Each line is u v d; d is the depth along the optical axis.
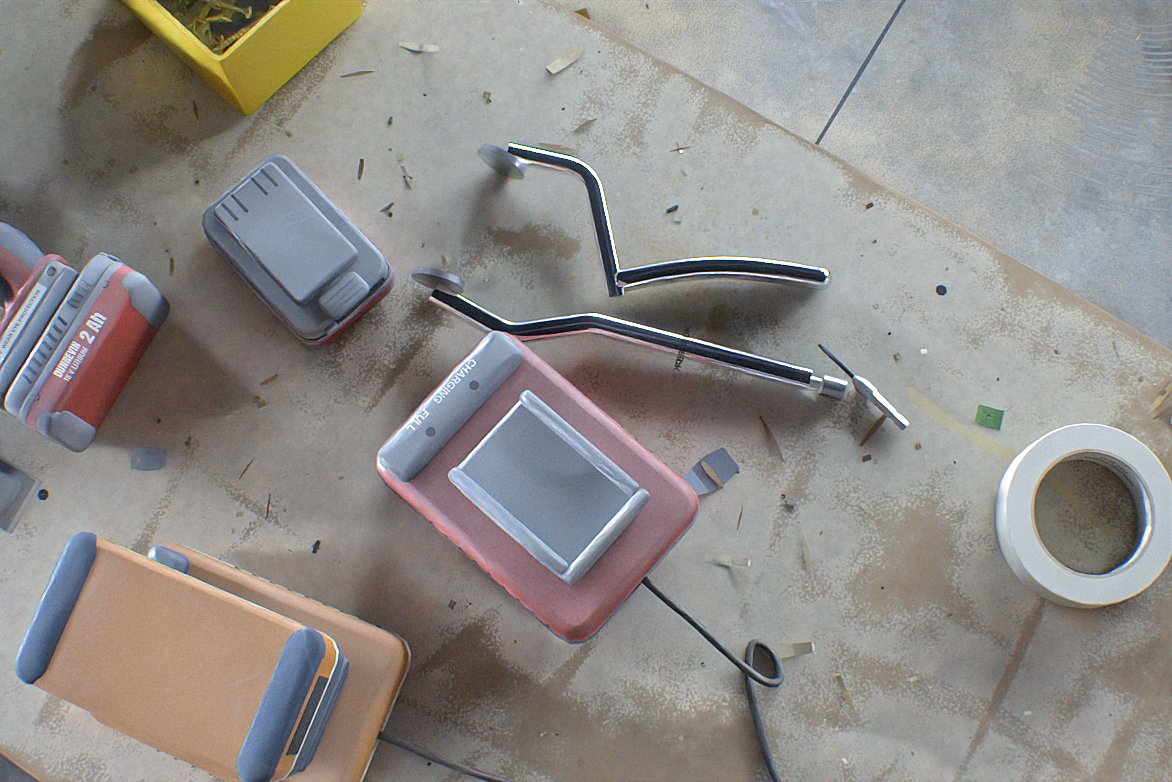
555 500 0.828
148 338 0.899
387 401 0.901
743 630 0.866
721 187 0.937
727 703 0.855
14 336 0.838
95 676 0.713
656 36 2.007
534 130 0.947
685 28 2.010
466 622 0.867
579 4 2.019
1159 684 0.857
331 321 0.878
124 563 0.728
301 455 0.892
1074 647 0.863
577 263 0.924
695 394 0.903
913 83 1.991
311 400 0.901
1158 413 0.900
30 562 0.874
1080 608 0.869
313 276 0.873
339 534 0.880
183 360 0.907
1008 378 0.906
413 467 0.839
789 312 0.916
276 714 0.709
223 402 0.900
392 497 0.886
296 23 0.905
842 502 0.886
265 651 0.717
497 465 0.833
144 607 0.722
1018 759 0.846
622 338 0.895
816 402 0.901
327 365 0.907
